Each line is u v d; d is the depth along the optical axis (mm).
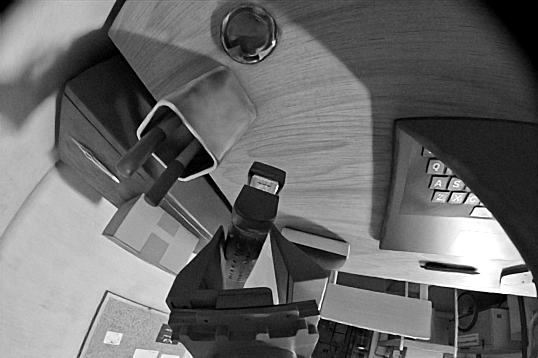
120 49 121
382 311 457
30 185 319
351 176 189
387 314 445
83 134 201
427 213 156
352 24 67
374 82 96
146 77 154
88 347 554
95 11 68
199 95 105
